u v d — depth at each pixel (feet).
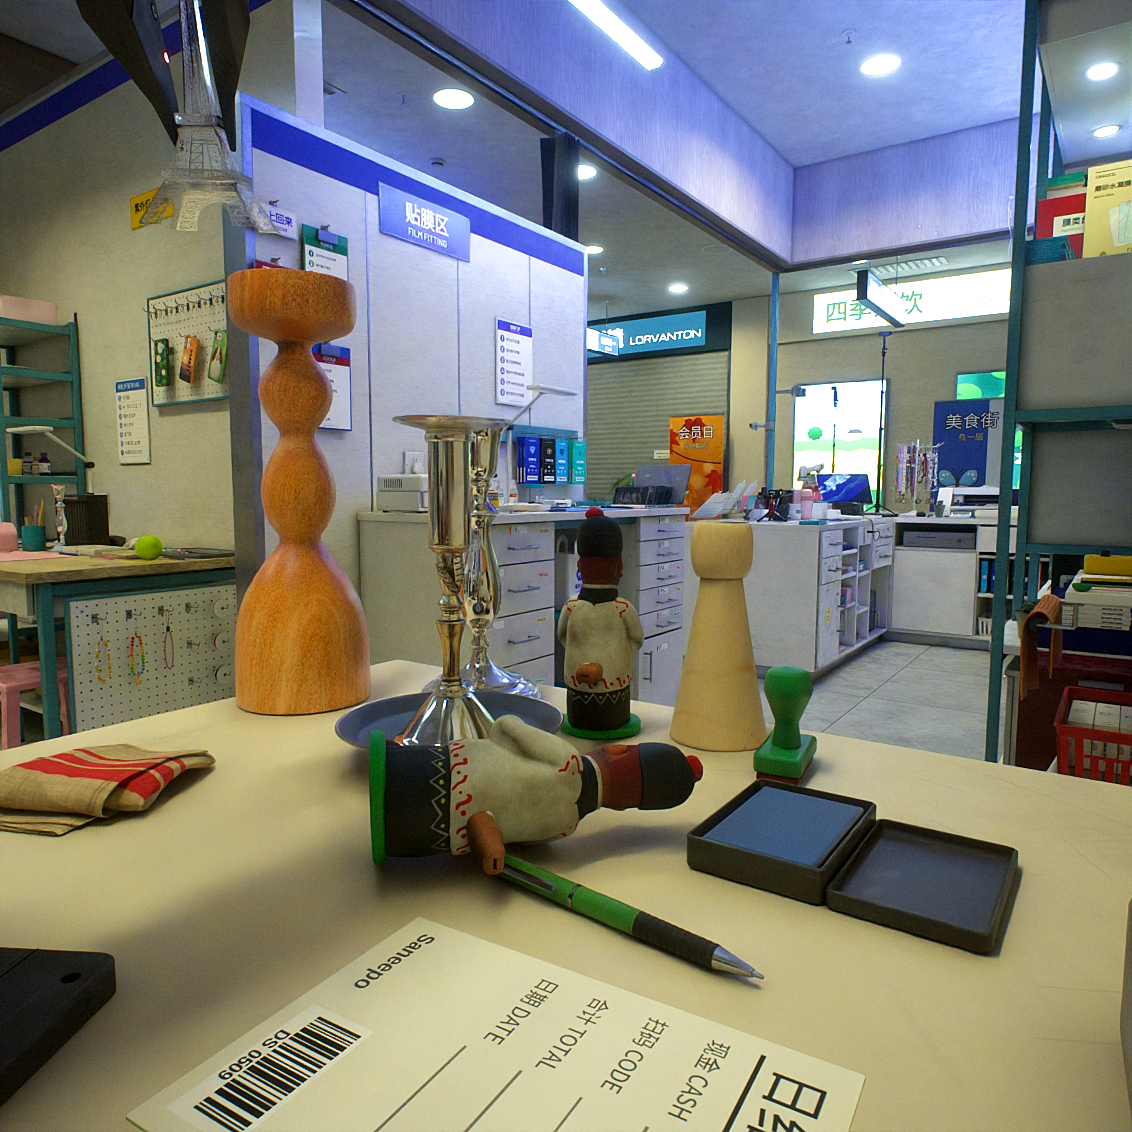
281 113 7.208
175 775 1.485
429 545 1.626
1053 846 1.279
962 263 29.649
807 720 11.212
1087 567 5.434
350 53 13.613
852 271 30.620
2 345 11.394
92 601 6.999
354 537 8.164
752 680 1.775
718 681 1.749
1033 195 15.837
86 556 8.262
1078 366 7.093
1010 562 16.016
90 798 1.343
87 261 10.169
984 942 0.974
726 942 1.006
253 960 0.965
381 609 8.088
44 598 6.806
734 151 15.764
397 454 8.579
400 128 16.439
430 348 8.890
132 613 7.230
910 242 17.166
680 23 12.716
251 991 0.906
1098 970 0.949
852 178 17.734
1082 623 7.188
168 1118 0.716
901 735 10.536
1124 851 1.262
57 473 10.991
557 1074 0.771
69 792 1.350
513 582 7.765
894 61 13.807
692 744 1.761
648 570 9.958
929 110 15.610
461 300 9.252
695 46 13.375
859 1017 0.863
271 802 1.452
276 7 7.752
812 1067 0.781
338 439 7.930
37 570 6.843
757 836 1.207
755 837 1.203
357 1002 0.879
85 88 9.867
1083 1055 0.806
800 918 1.063
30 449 11.490
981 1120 0.723
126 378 9.849
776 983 0.923
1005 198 16.111
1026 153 7.104
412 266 8.602
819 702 12.164
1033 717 6.629
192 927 1.038
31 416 11.392
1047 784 1.549
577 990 0.901
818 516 15.459
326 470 2.093
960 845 1.249
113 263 9.816
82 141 10.013
